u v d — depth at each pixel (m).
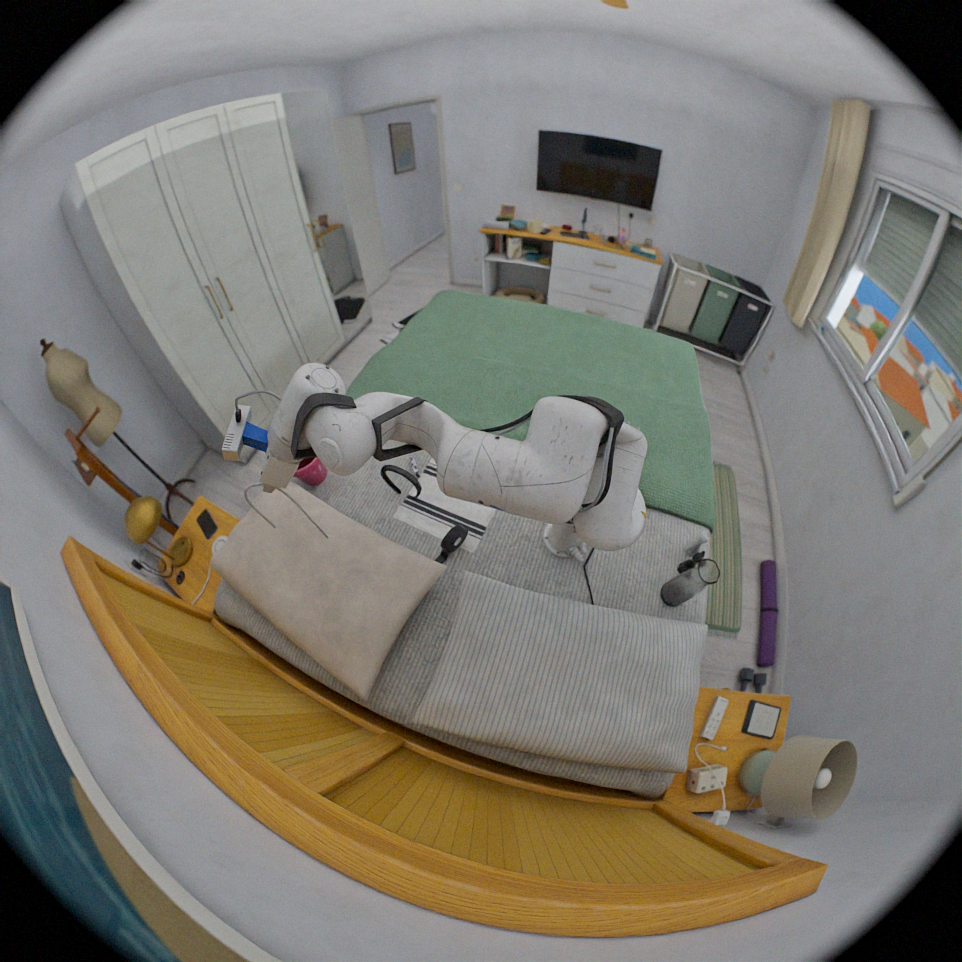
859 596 0.778
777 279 1.776
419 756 0.659
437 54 1.248
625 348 1.476
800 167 1.002
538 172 1.984
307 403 0.361
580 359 1.420
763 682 1.108
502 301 1.725
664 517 0.988
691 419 1.194
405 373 1.365
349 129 1.842
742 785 0.526
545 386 1.303
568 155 1.783
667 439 1.149
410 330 1.581
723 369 2.500
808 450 1.406
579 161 1.797
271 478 0.476
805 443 1.445
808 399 1.441
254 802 0.211
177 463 1.901
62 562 0.355
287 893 0.111
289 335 2.046
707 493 0.991
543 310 1.668
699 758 0.621
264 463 0.476
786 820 0.343
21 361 0.533
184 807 0.143
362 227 2.705
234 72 0.693
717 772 0.551
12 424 0.493
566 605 0.732
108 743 0.134
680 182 1.696
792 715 0.884
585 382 1.315
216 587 0.962
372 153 2.442
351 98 1.667
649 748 0.519
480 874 0.202
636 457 0.411
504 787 0.602
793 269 1.516
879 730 0.366
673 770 0.505
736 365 2.551
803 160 0.935
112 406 1.089
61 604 0.253
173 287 1.086
